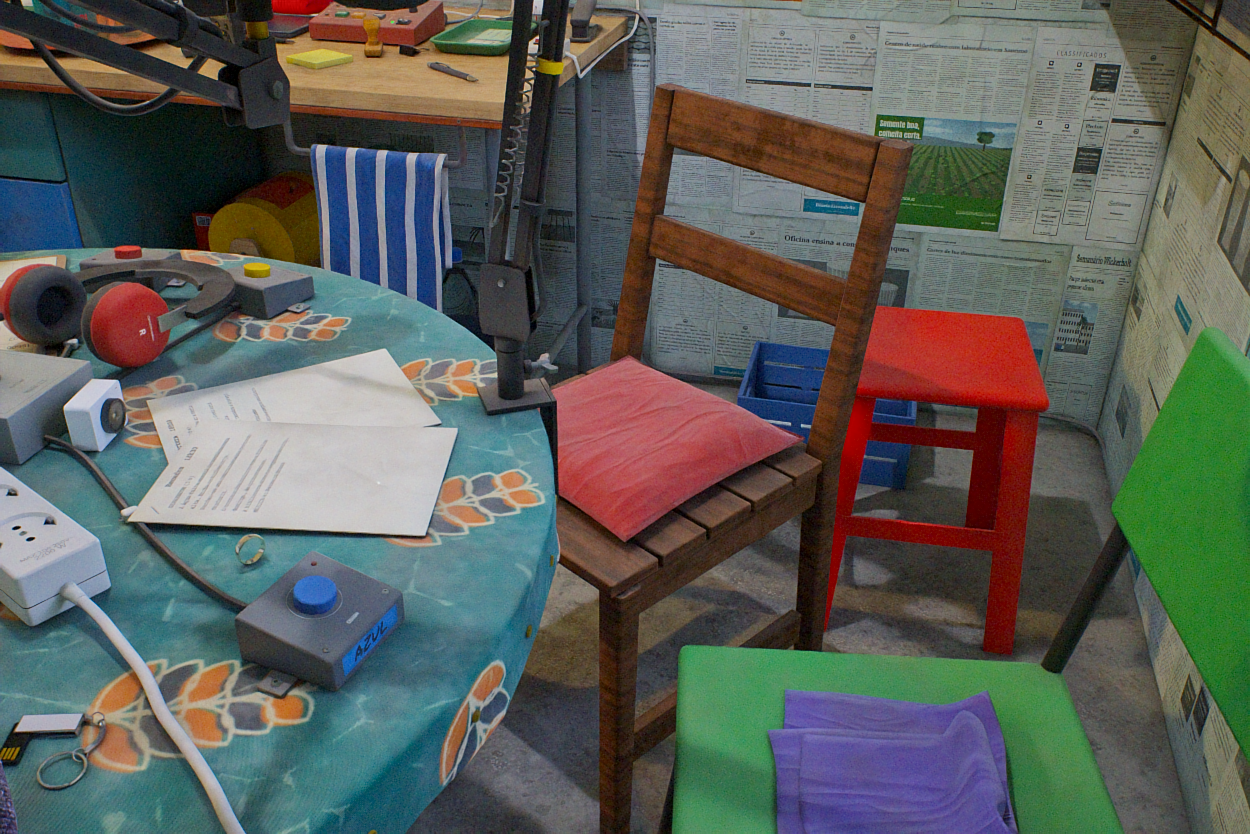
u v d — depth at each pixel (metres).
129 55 0.550
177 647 0.701
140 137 2.155
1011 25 2.097
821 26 2.177
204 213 2.279
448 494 0.853
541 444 0.919
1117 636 1.862
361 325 1.109
